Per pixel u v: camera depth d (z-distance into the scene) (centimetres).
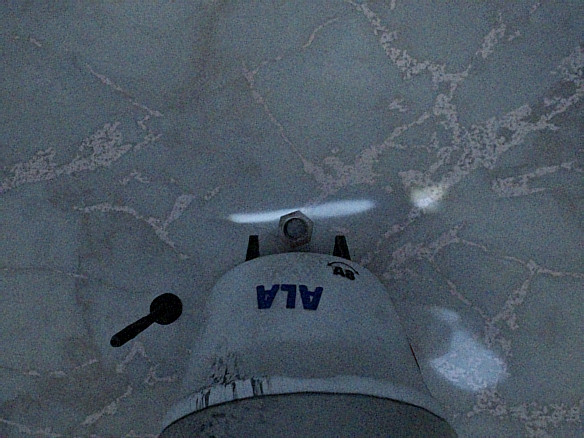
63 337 17.0
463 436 15.5
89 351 16.9
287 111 16.2
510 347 15.4
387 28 15.9
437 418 5.8
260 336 7.6
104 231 16.9
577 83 15.2
